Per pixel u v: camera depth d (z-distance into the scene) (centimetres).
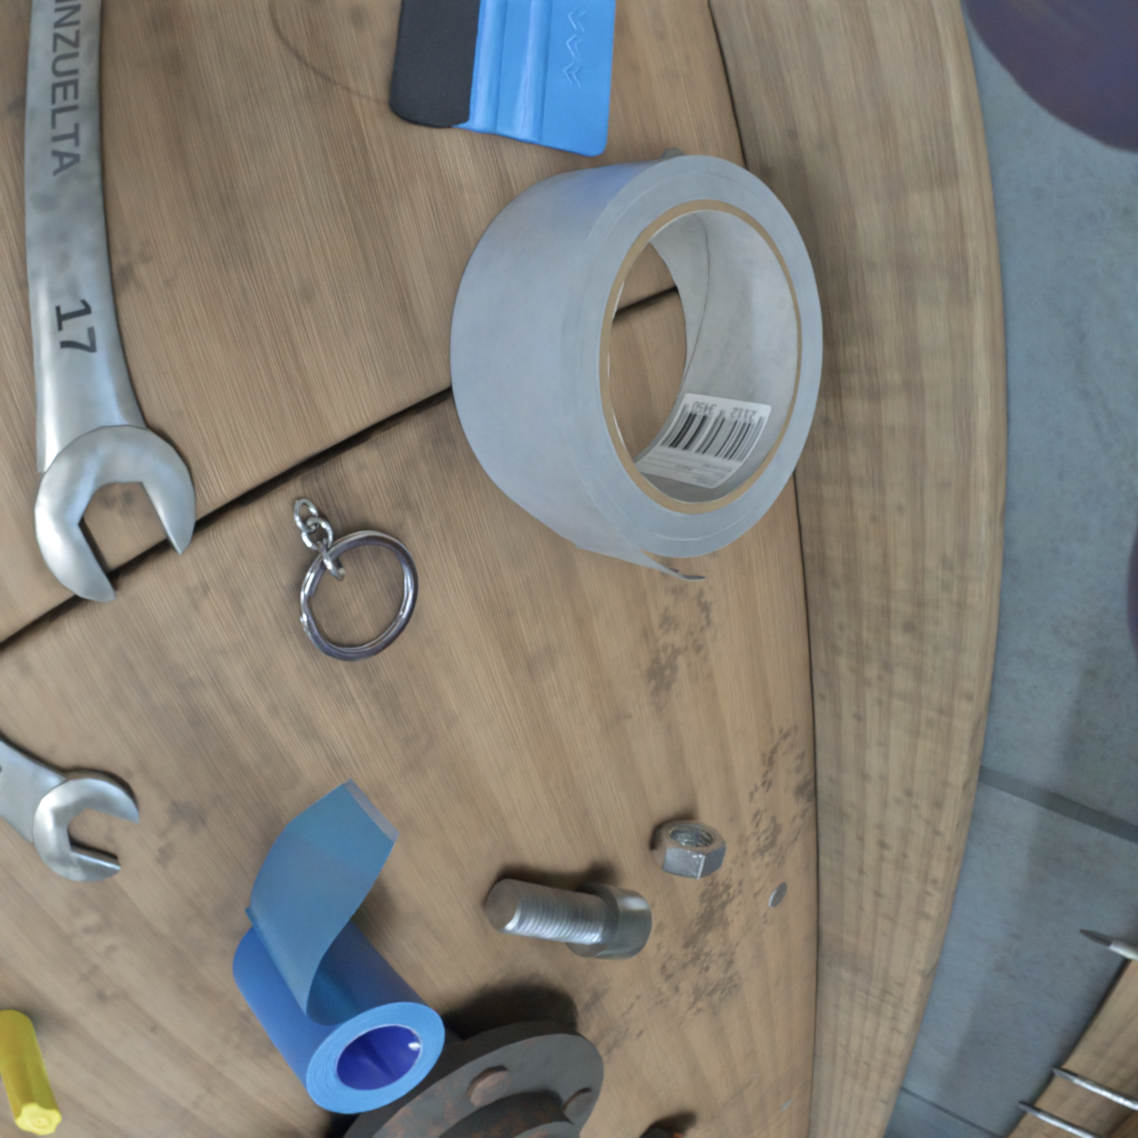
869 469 29.7
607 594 27.2
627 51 21.8
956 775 33.6
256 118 15.5
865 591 32.9
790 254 22.3
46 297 13.1
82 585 15.2
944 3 17.8
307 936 17.3
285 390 18.1
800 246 22.6
